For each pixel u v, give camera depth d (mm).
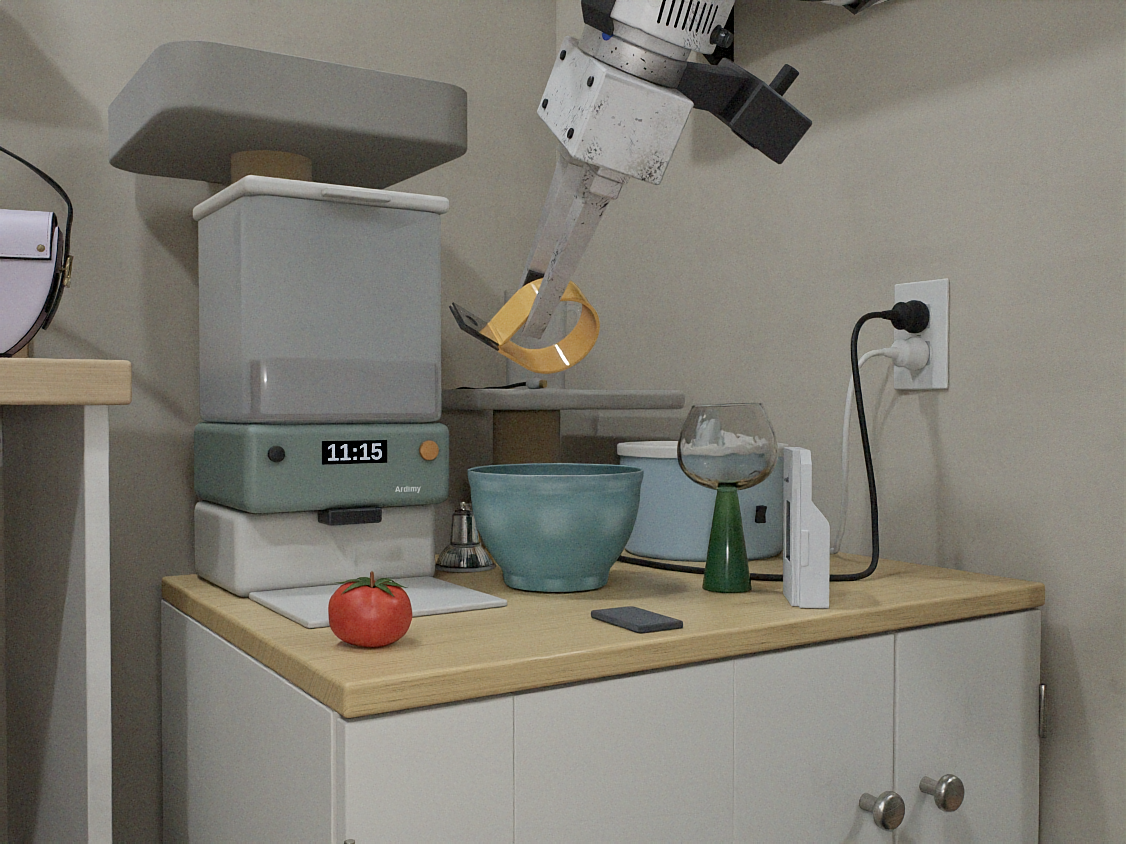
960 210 1124
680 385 1515
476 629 809
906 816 928
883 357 1212
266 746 781
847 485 1125
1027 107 1058
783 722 849
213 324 991
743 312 1404
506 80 1726
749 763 831
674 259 1522
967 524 1122
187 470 1474
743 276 1403
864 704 898
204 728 926
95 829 849
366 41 1599
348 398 950
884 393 1211
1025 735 1015
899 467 1195
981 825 983
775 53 1349
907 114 1180
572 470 1079
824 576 888
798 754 859
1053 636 1042
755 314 1385
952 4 1129
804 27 1307
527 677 719
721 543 971
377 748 667
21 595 1197
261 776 792
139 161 1323
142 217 1437
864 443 1084
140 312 1438
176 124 1148
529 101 1749
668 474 1159
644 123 628
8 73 1349
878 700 907
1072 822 1028
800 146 1315
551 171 1774
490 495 951
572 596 949
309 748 705
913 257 1175
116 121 1292
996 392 1091
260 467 908
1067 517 1028
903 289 1181
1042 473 1049
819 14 1286
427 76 1653
